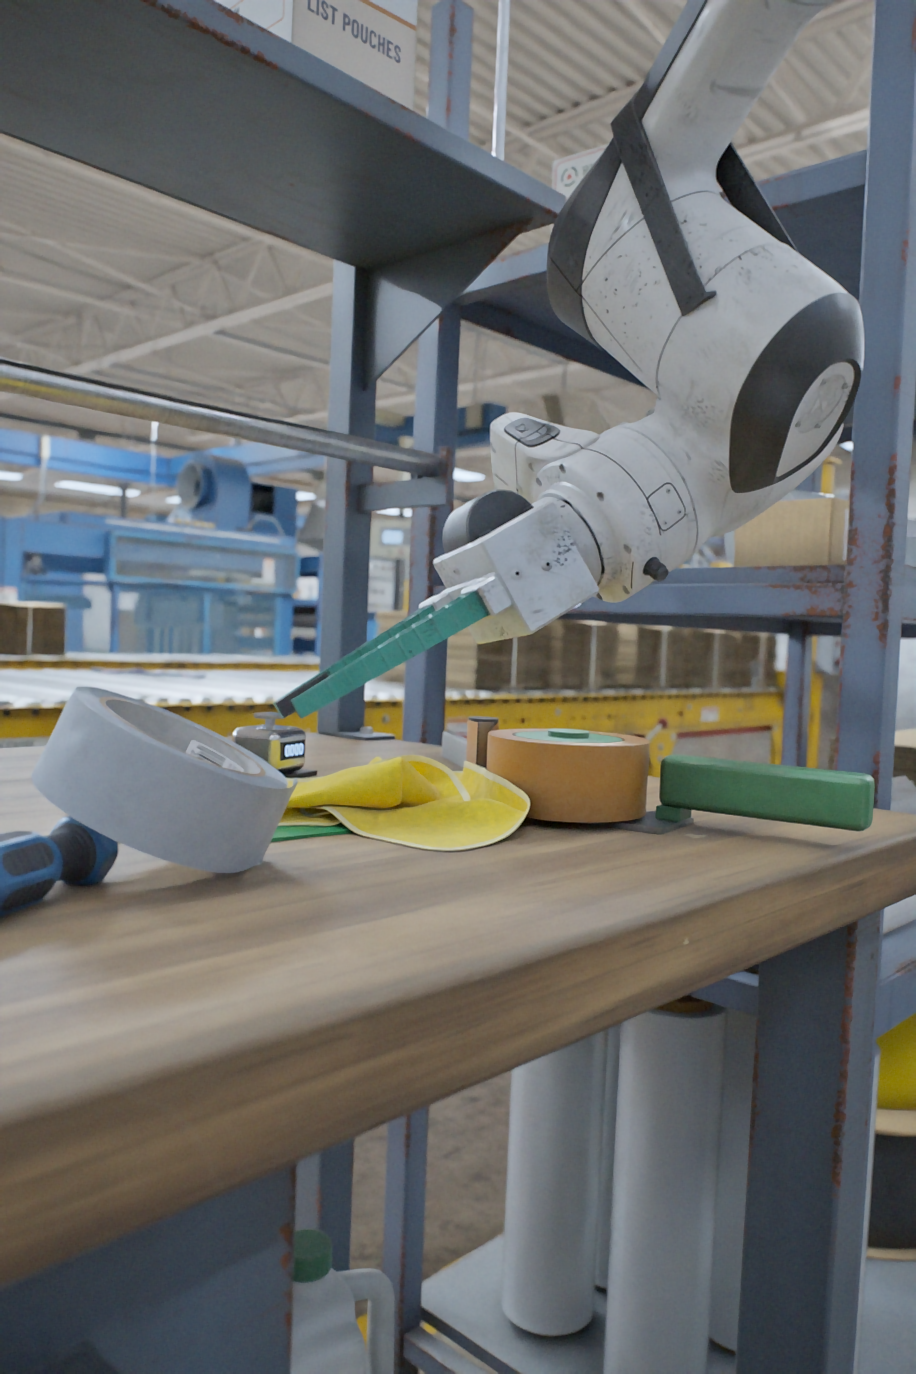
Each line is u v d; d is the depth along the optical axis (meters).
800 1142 0.724
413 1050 0.339
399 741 1.128
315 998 0.326
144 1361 0.328
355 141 0.841
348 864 0.518
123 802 0.436
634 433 0.558
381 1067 0.329
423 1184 1.313
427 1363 1.270
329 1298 0.818
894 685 0.897
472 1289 1.367
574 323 0.566
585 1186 1.266
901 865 0.658
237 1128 0.289
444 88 1.237
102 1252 0.315
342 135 0.832
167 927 0.396
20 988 0.323
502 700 3.046
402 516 10.518
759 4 0.445
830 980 0.709
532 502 0.605
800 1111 0.724
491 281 1.192
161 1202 0.272
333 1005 0.321
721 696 3.999
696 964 0.472
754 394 0.488
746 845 0.611
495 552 0.514
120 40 0.706
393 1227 1.304
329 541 1.161
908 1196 1.488
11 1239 0.242
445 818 0.630
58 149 0.875
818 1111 0.715
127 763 0.436
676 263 0.495
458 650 3.208
